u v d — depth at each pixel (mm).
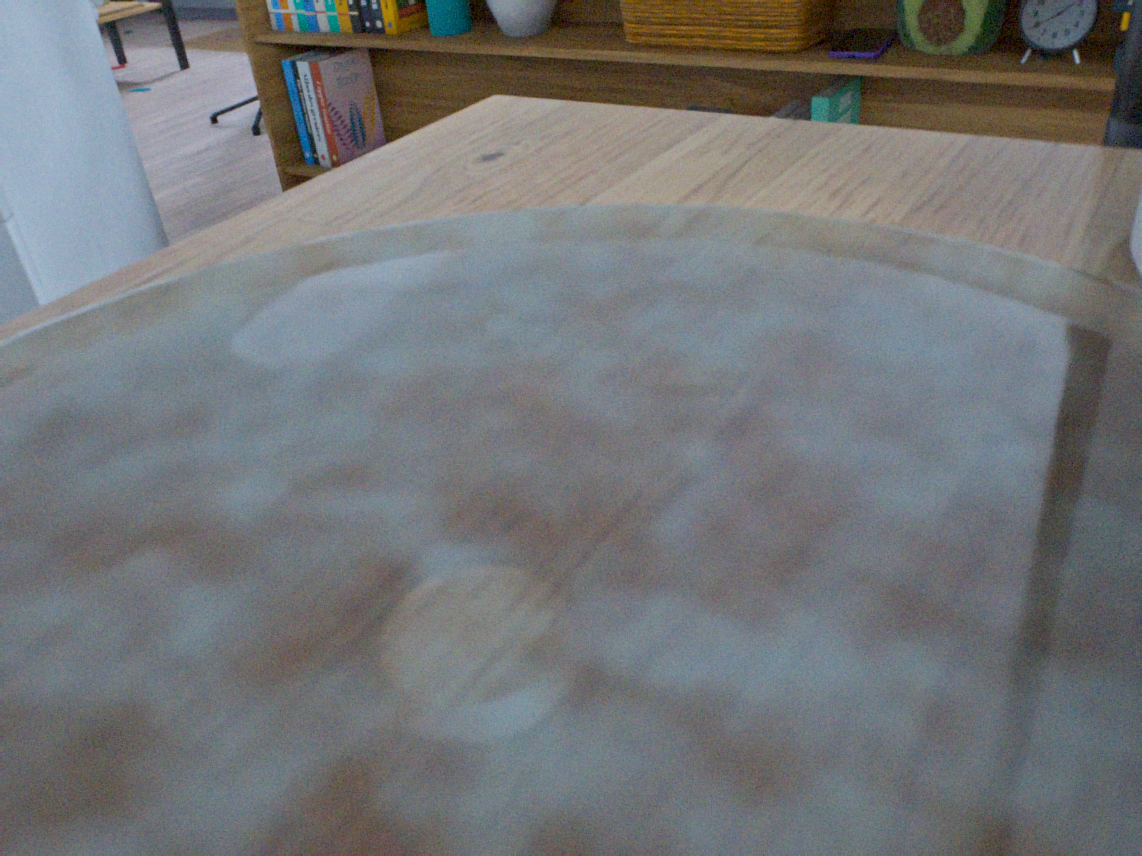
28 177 940
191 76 4777
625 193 280
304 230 278
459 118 362
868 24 1555
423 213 281
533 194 286
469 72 2028
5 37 956
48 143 1024
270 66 2090
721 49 1530
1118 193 249
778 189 272
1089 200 247
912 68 1362
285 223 285
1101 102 1433
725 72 1726
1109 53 1333
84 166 1141
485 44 1730
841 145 298
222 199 3156
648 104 1841
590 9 1805
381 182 308
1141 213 213
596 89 1885
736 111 1753
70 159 1091
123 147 1355
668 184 283
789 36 1459
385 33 1893
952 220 244
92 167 1175
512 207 279
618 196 279
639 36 1592
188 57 5186
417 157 326
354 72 2097
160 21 6275
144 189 1432
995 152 282
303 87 2062
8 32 968
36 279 904
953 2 1343
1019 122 1508
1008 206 248
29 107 986
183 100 4366
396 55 2110
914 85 1564
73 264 1024
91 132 1203
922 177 270
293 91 2086
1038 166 270
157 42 5649
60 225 1008
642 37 1591
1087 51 1351
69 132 1109
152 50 5453
